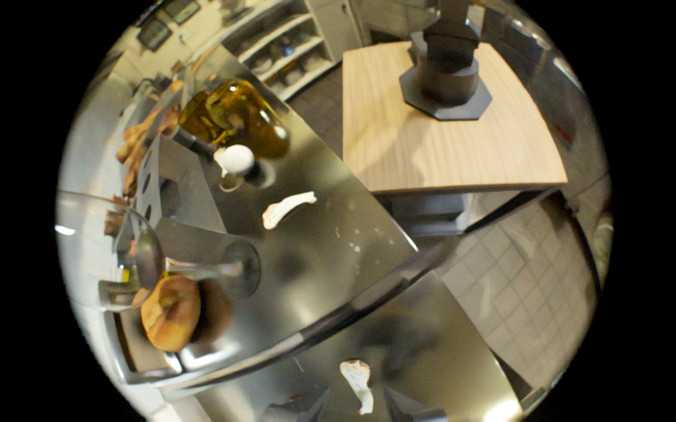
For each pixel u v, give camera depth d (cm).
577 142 36.6
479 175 26.7
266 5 73.6
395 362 13.9
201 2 62.0
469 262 87.0
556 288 59.7
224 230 24.1
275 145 25.0
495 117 27.4
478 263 85.0
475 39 18.0
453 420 9.5
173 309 17.8
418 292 15.1
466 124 29.3
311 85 160.3
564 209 67.1
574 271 54.7
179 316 18.1
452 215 78.5
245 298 20.6
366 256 17.5
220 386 18.6
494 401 8.6
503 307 73.0
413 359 13.5
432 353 13.1
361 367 14.4
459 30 16.6
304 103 156.3
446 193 31.9
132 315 22.1
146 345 20.9
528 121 24.4
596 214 35.8
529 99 24.7
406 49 38.8
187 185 31.1
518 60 43.1
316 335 103.5
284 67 137.7
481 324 75.3
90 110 33.3
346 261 17.9
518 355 58.9
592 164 30.8
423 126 32.1
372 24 106.0
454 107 29.9
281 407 7.1
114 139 53.3
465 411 9.5
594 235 34.5
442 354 12.8
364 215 18.5
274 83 144.7
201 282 23.8
